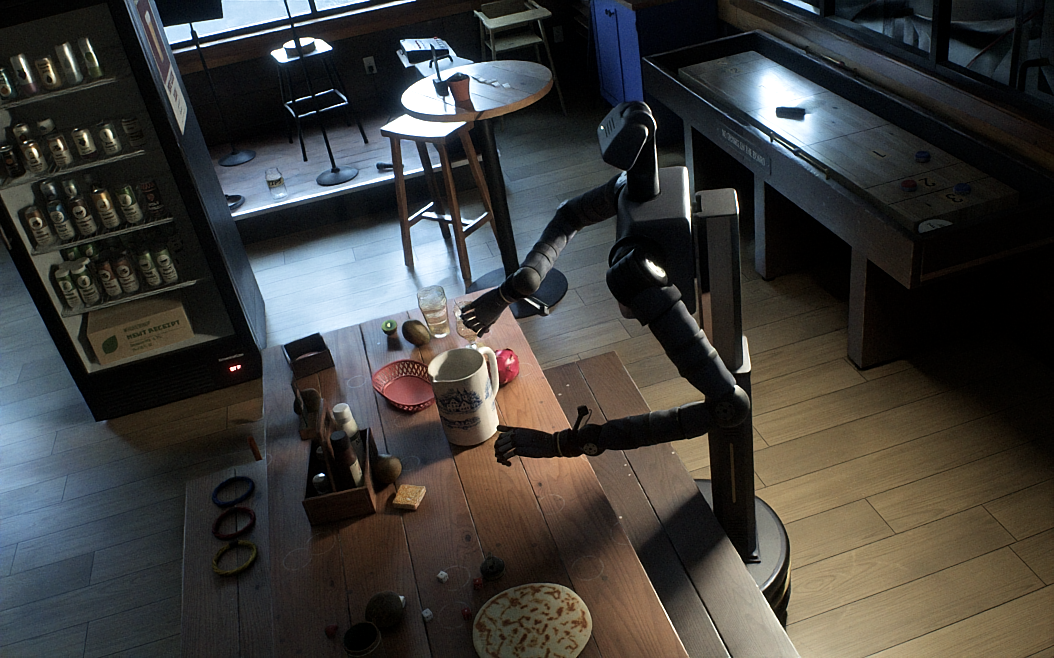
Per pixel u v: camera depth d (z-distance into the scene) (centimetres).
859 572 282.1
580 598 193.8
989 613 262.5
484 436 240.6
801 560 289.2
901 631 262.4
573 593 195.0
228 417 400.3
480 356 238.5
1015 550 279.7
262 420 394.7
